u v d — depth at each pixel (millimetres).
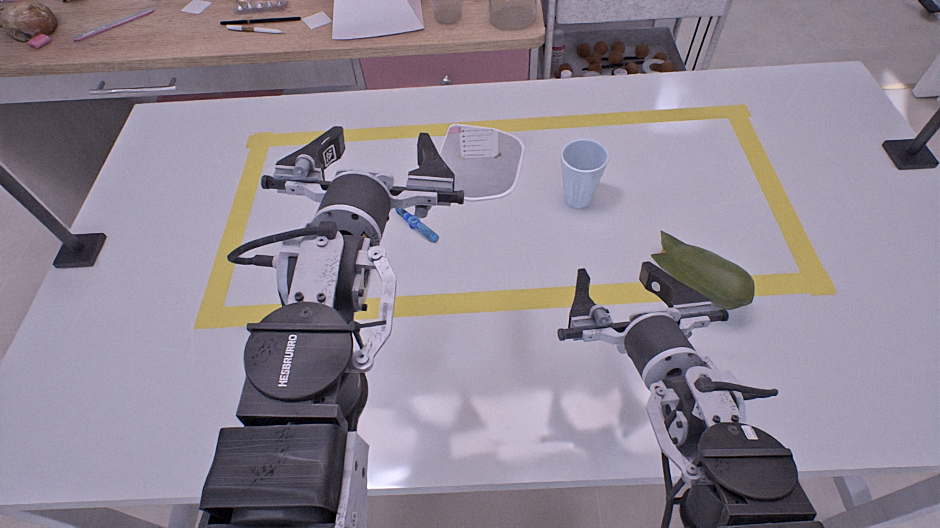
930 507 873
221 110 1054
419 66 1178
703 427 441
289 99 1063
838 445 632
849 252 788
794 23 2370
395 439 662
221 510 304
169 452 667
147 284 818
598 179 803
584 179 792
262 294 797
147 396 712
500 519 1270
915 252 782
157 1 1255
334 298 352
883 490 1265
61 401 714
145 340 761
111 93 1176
